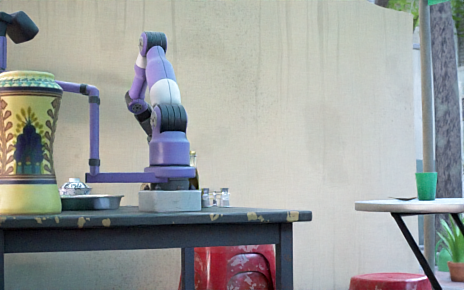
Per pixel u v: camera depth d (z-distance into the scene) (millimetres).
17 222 1675
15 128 1766
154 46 2086
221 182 3322
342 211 3543
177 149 1954
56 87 1803
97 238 1778
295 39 3487
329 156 3532
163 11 3256
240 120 3382
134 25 3198
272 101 3447
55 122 1822
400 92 3690
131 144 3181
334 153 3541
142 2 3215
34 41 3061
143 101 2236
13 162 1768
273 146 3438
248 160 3391
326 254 3516
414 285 3075
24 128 1766
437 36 8659
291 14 3487
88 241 1770
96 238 1777
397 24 3699
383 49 3656
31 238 1724
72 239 1757
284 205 3441
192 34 3308
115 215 1757
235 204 3351
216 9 3355
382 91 3638
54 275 3060
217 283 2811
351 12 3602
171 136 1958
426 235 3697
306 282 3474
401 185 3666
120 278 3153
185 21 3299
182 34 3290
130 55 3189
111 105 3159
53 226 1703
